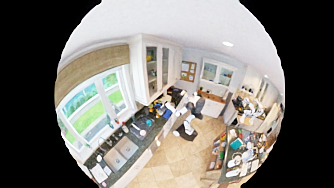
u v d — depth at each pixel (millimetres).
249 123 1236
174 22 353
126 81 1053
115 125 1009
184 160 1350
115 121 1016
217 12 111
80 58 233
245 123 1292
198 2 88
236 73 1766
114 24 204
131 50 825
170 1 109
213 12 125
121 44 711
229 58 1673
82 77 342
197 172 985
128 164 612
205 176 814
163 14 234
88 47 279
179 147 1700
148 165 1175
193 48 2104
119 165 642
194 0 81
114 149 777
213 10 109
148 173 967
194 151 1561
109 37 392
